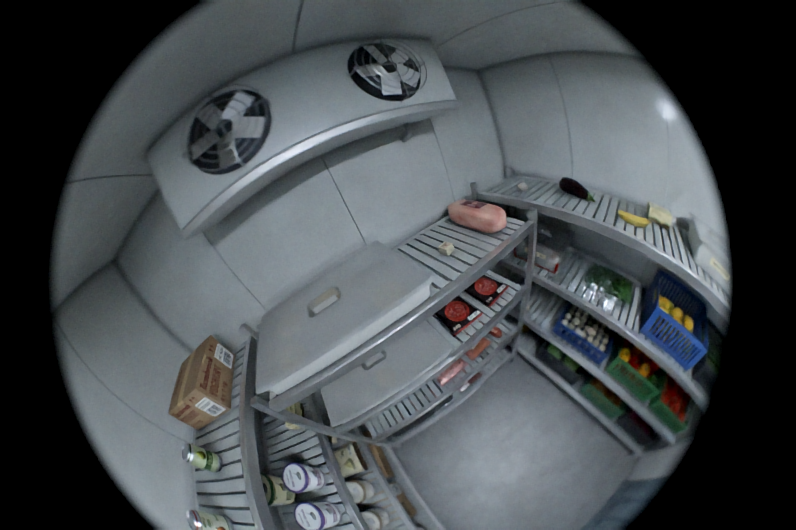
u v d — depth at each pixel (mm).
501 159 954
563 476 495
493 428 1077
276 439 640
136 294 351
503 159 959
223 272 585
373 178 713
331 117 342
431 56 319
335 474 478
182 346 551
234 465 235
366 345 508
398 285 522
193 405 306
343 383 766
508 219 707
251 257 624
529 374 1259
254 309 709
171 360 441
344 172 653
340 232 756
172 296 481
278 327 588
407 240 870
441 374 1033
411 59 312
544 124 565
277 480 402
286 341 515
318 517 267
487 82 619
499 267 1410
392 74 315
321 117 332
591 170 497
